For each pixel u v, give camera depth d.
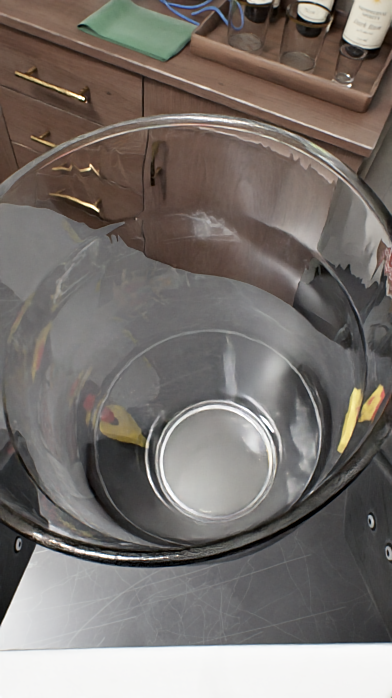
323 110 0.852
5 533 0.095
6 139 1.239
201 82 0.865
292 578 0.397
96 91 0.990
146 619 0.374
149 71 0.883
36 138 1.123
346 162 0.863
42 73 1.017
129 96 0.963
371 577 0.098
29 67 1.020
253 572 0.397
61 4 0.965
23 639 0.361
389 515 0.089
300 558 0.406
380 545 0.093
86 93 1.006
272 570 0.399
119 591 0.382
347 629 0.382
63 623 0.368
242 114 0.882
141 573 0.390
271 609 0.384
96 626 0.369
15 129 1.193
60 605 0.374
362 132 0.828
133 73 0.918
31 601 0.374
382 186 1.414
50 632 0.364
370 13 0.865
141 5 0.989
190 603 0.382
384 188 1.416
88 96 1.010
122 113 1.004
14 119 1.167
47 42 0.951
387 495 0.090
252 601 0.386
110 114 1.021
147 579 0.388
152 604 0.379
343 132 0.823
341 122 0.838
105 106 1.010
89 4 0.974
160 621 0.374
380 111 0.865
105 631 0.368
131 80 0.932
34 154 1.235
